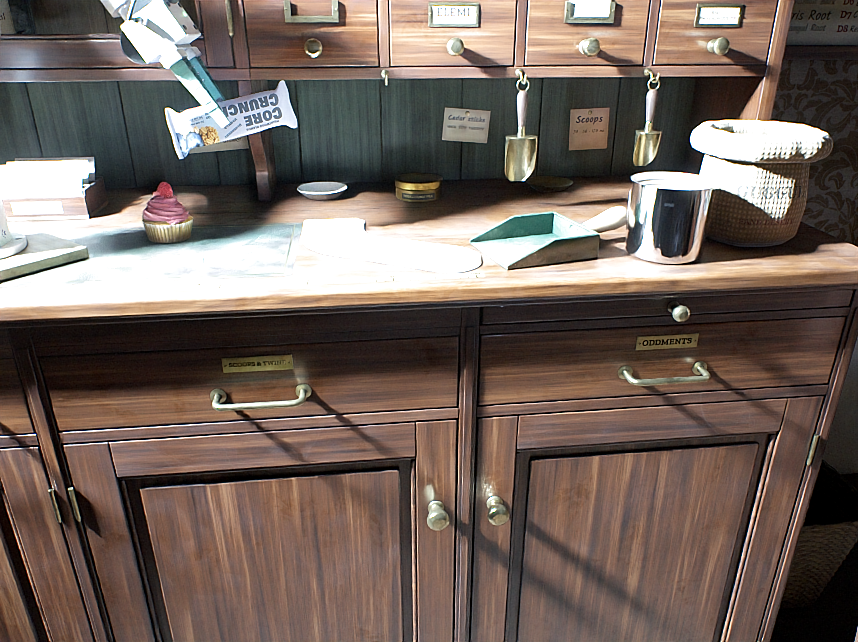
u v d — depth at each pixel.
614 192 1.198
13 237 0.863
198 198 1.150
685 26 1.011
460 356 0.856
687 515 1.020
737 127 0.962
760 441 0.985
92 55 0.931
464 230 0.984
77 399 0.816
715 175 0.909
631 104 1.267
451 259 0.854
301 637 1.026
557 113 1.257
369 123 1.224
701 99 1.249
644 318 0.866
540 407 0.902
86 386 0.810
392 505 0.944
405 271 0.826
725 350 0.901
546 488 0.965
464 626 1.049
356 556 0.974
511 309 0.835
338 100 1.201
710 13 1.007
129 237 0.948
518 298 0.804
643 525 1.017
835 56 1.287
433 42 0.978
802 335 0.906
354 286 0.780
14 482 0.852
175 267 0.836
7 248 0.822
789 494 1.022
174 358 0.809
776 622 1.450
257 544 0.943
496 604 1.042
